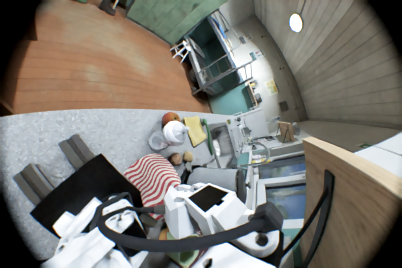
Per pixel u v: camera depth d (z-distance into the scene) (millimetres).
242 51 2192
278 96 2021
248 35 1985
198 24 1820
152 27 1332
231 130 1128
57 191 55
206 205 57
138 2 759
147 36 1374
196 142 454
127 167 197
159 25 1347
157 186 162
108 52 761
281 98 1995
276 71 1910
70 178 78
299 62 1270
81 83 532
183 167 357
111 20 726
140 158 232
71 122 112
